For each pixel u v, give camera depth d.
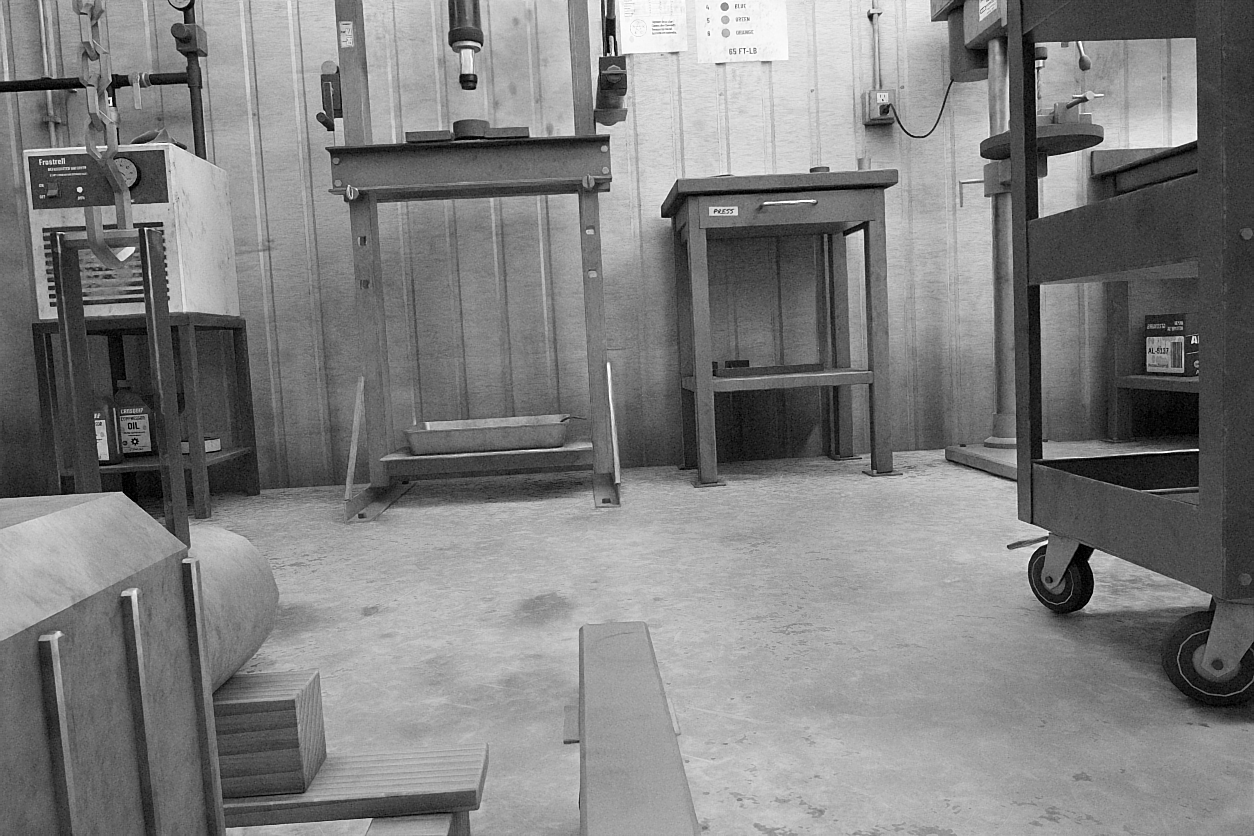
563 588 1.541
